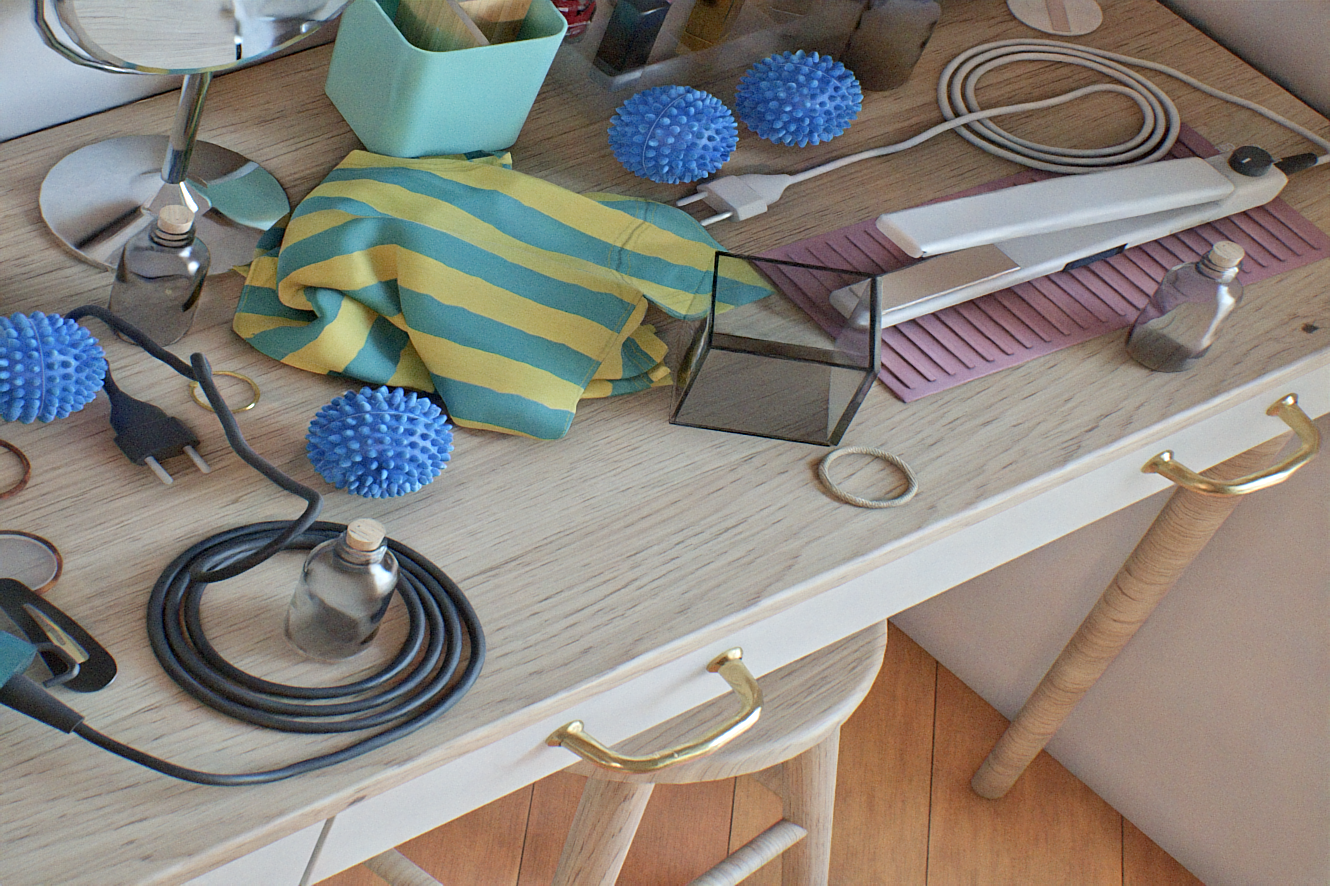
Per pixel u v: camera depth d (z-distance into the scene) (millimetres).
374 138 1756
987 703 2491
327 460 1556
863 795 2404
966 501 1657
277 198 1722
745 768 1888
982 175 1850
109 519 1546
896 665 2503
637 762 1587
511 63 1718
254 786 1447
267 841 1443
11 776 1428
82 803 1424
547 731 1583
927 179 1839
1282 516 2167
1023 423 1706
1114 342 1766
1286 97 1955
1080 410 1721
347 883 2265
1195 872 2401
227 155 1739
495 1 1734
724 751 1877
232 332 1652
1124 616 2210
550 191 1730
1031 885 2370
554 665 1529
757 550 1606
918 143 1853
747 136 1838
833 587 1620
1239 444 1887
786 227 1787
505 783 1611
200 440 1594
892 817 2393
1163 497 2244
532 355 1635
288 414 1617
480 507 1594
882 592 1717
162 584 1515
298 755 1464
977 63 1920
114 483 1563
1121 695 2372
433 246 1655
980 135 1876
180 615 1511
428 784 1545
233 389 1623
